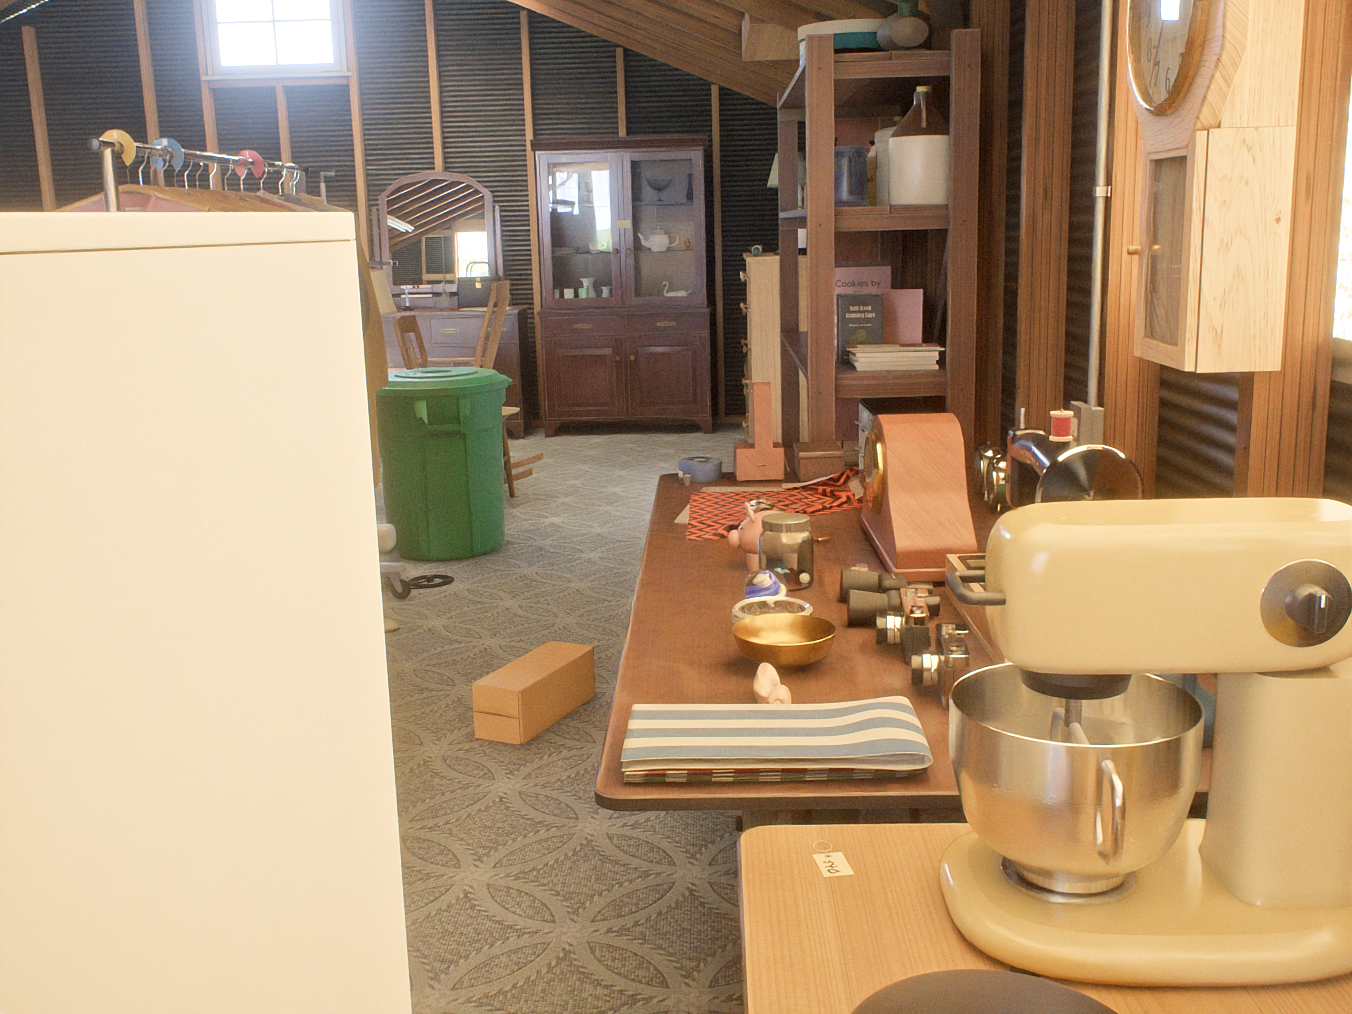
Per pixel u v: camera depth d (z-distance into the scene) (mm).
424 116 8699
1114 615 1023
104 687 458
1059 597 1024
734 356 8953
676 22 6190
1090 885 1084
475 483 5409
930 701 1643
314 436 574
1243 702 1071
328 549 588
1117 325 2196
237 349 521
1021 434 1972
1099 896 1085
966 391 3226
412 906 2675
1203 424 2033
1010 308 3324
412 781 3280
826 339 3211
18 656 421
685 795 1392
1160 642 1027
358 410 607
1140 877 1123
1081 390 2707
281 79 8592
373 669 628
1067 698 1061
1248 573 1014
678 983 2378
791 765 1410
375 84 8674
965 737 1076
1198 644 1026
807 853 1258
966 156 3117
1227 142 1480
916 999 964
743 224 8779
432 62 8543
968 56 3073
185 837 502
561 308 8476
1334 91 1535
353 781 615
